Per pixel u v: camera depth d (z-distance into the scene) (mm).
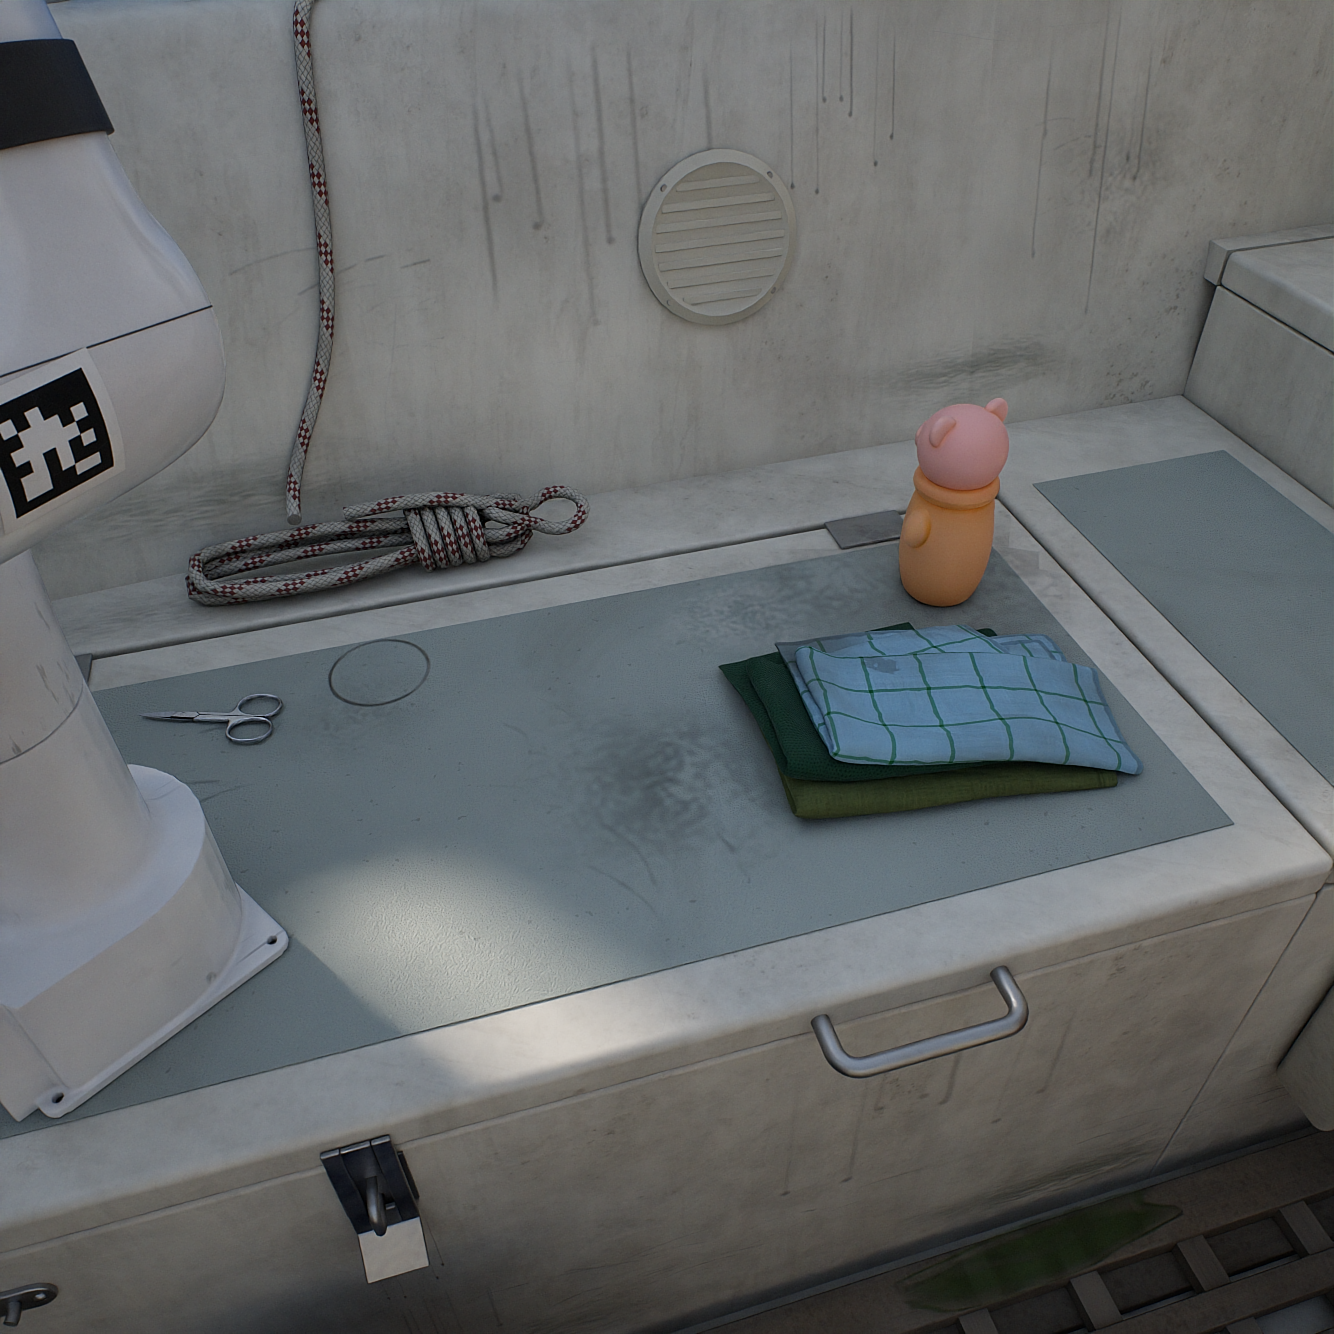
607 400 867
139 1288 549
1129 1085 740
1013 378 957
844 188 840
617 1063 533
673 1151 616
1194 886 599
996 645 722
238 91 702
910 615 775
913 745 631
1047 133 863
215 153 713
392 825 638
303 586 789
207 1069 526
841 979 559
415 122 740
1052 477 909
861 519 862
